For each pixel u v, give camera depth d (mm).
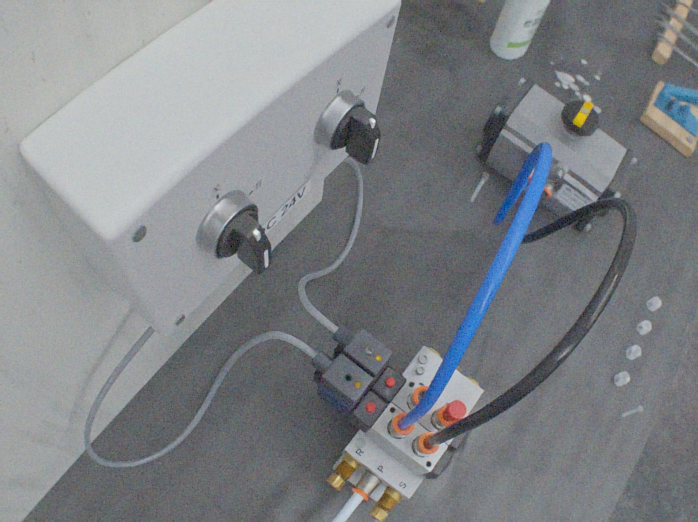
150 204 179
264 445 438
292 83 212
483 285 243
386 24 247
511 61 698
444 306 518
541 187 254
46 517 379
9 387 267
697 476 1247
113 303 322
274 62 211
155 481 411
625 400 494
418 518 424
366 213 555
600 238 580
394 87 643
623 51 757
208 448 431
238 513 409
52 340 283
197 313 456
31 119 182
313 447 443
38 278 242
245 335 481
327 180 568
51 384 308
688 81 754
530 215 247
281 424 449
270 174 249
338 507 422
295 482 427
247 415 448
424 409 285
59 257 248
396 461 377
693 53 799
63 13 164
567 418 480
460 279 534
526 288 539
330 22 227
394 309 511
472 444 459
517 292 535
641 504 1202
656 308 539
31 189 204
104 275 249
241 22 221
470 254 548
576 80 701
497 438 464
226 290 483
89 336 319
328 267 493
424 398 278
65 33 171
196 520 401
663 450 1276
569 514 436
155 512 399
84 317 301
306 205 526
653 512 1193
